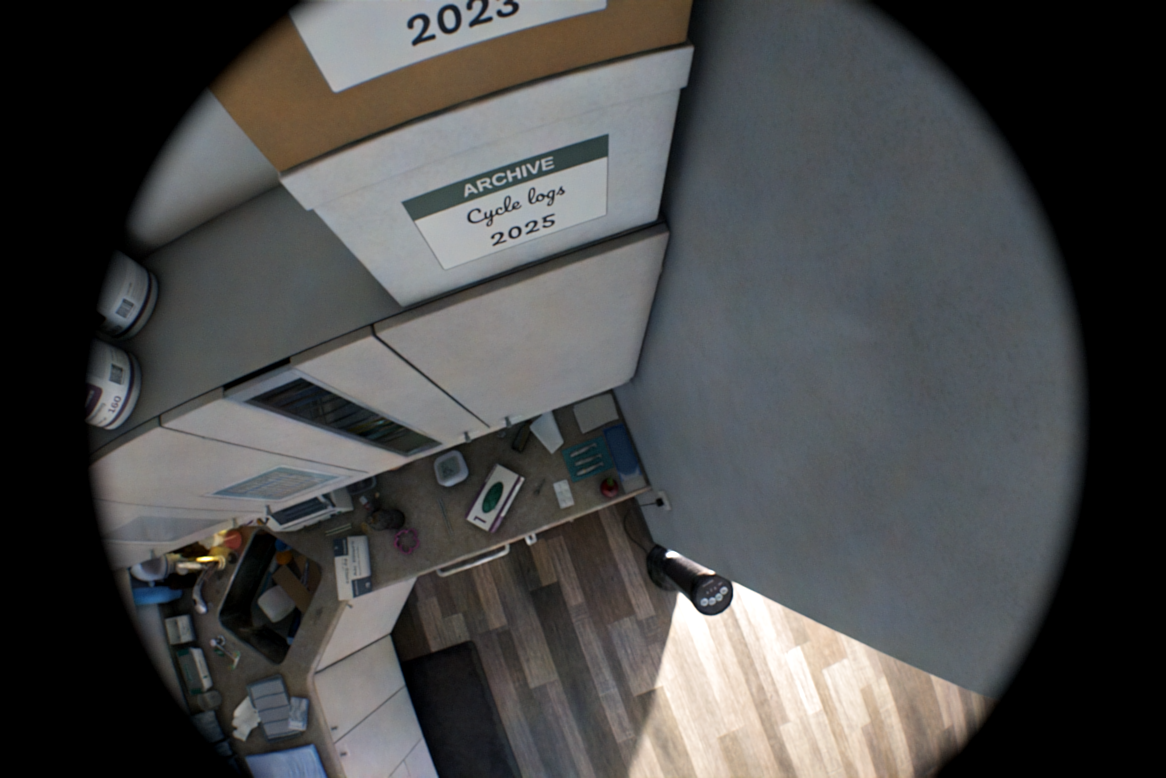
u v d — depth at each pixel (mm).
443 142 367
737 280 483
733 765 2268
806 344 399
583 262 599
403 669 2431
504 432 1798
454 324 631
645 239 602
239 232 631
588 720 2354
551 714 2366
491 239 522
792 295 392
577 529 2598
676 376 854
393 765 1894
